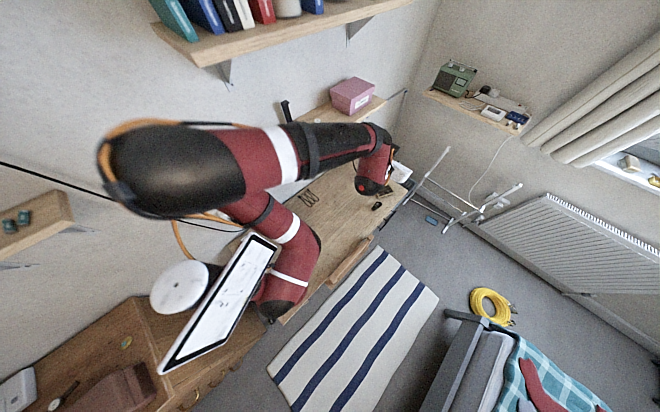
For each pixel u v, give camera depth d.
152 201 0.148
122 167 0.133
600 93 0.671
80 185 0.385
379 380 1.160
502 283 1.499
